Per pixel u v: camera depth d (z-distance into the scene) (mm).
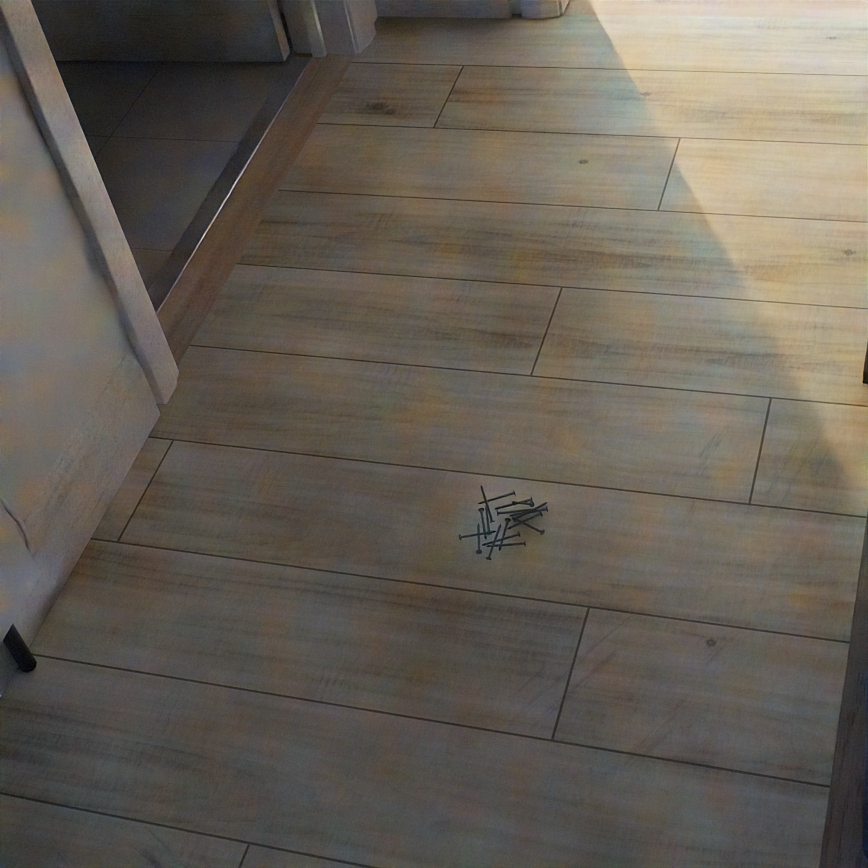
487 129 2555
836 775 1114
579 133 2505
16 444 1876
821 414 1984
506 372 2133
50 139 1865
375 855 1638
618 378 2090
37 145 1855
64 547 1976
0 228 1800
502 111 2585
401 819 1664
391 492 2008
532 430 2046
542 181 2430
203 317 2325
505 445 2035
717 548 1856
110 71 2885
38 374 1907
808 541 1842
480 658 1798
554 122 2538
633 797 1638
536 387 2103
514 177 2449
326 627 1867
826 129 2408
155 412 2172
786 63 2552
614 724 1705
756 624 1769
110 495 2075
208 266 2412
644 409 2041
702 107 2502
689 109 2504
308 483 2043
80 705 1842
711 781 1636
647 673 1746
